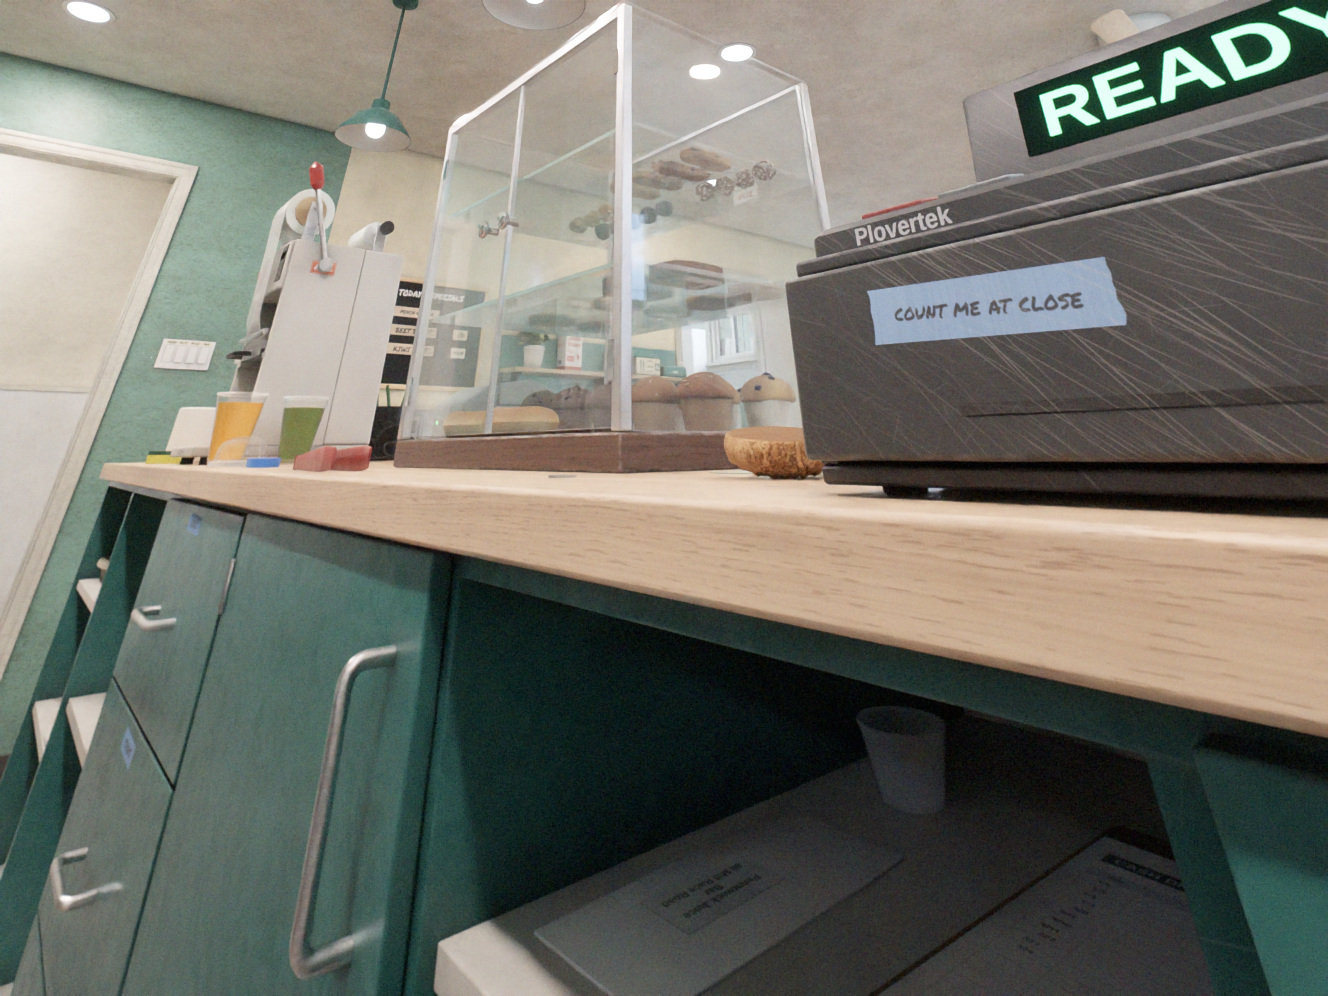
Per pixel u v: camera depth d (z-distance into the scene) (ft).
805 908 1.338
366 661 1.506
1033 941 1.230
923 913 1.331
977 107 1.984
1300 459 0.660
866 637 0.762
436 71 10.455
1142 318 0.792
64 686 5.727
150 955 1.994
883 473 1.005
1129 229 0.833
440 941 1.271
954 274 0.980
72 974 2.441
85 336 11.819
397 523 1.674
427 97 11.219
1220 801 0.548
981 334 0.922
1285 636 0.527
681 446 2.292
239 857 1.783
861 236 1.194
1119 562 0.617
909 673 0.797
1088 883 1.391
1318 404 0.661
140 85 10.762
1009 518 0.701
